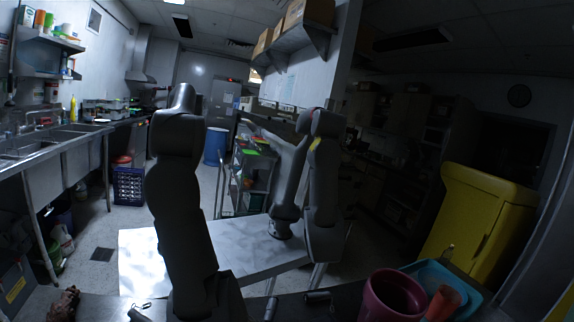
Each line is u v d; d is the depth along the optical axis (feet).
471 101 7.353
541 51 3.388
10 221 3.132
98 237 4.875
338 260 1.329
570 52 2.618
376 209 10.388
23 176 2.191
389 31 6.858
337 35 4.520
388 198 10.412
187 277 0.672
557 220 1.053
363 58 5.318
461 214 4.308
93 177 8.048
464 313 1.344
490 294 1.599
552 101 4.105
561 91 3.757
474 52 5.603
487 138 11.047
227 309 0.653
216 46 14.634
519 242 3.868
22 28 2.441
